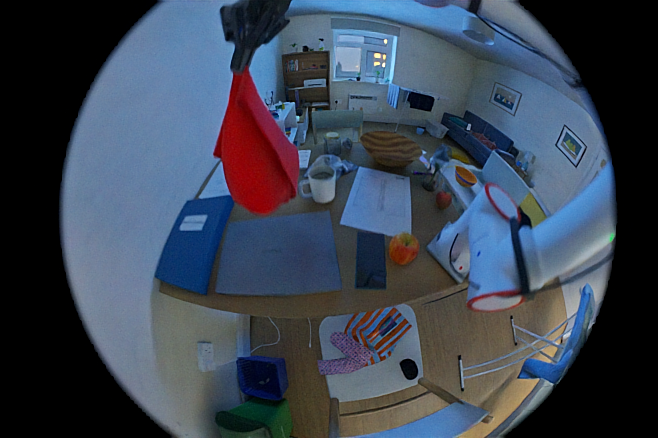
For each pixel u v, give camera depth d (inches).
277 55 57.57
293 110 63.26
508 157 61.88
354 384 13.42
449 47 57.30
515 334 19.48
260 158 9.03
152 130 9.26
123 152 5.16
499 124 70.11
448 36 43.35
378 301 12.34
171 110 11.73
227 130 6.77
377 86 95.96
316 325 33.08
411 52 69.52
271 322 32.62
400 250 12.90
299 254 14.26
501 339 21.40
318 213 17.37
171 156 14.45
